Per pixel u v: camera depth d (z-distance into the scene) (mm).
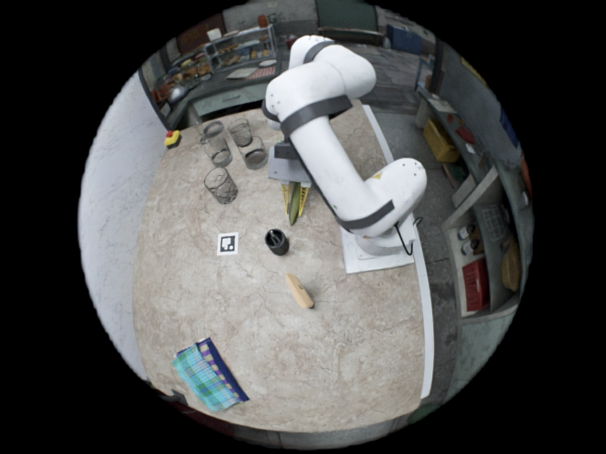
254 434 807
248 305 513
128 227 581
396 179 283
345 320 478
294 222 602
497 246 870
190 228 626
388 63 2762
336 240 569
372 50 3123
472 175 1139
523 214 527
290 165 517
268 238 533
